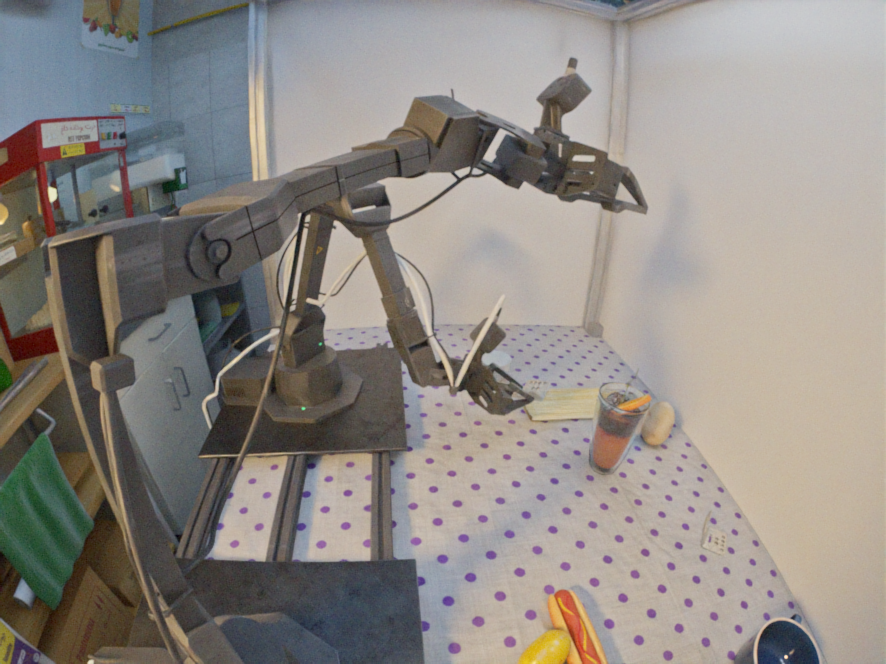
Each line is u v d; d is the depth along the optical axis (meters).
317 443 0.708
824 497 0.415
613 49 0.677
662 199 0.753
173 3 1.012
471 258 1.079
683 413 0.804
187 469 1.418
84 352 0.132
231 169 1.739
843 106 0.221
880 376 0.304
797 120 0.318
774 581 0.487
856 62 0.156
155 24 1.070
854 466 0.358
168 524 1.308
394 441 0.714
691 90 0.525
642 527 0.603
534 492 0.671
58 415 0.980
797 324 0.454
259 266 2.111
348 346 1.083
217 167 1.717
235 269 0.159
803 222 0.389
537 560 0.564
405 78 0.756
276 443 0.706
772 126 0.374
